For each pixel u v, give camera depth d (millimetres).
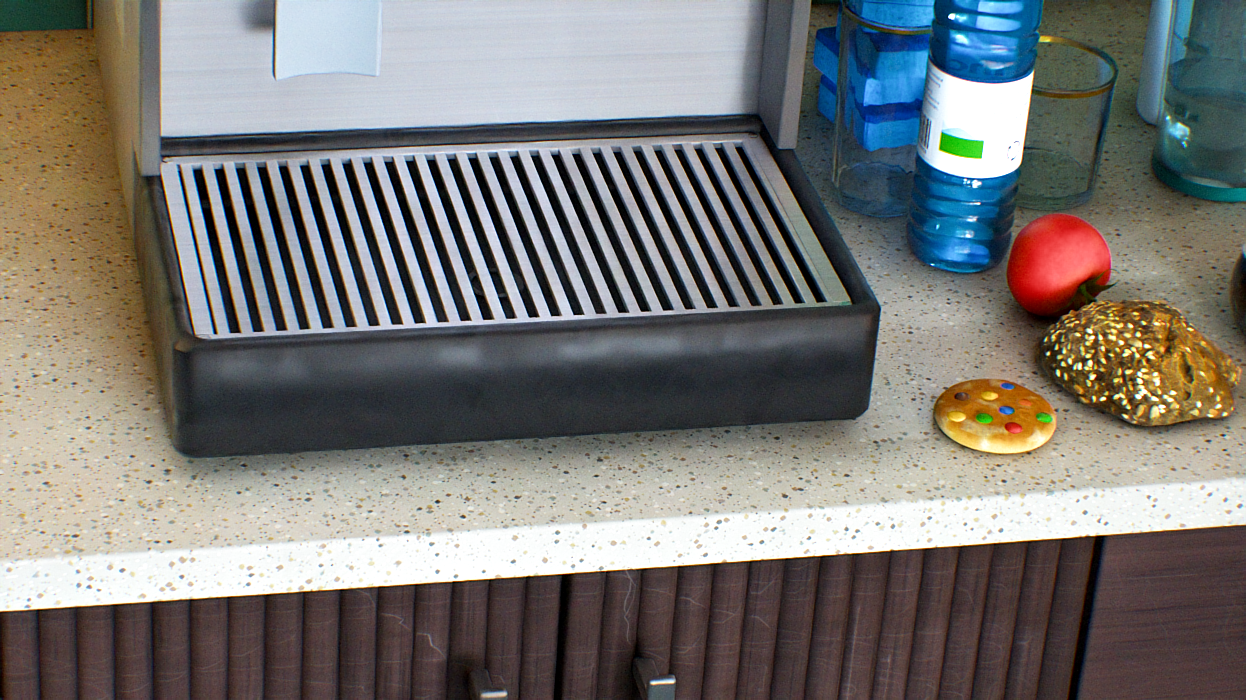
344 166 1971
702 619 1857
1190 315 2019
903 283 2029
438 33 1953
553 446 1843
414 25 1947
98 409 1844
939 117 1998
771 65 1988
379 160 1955
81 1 2246
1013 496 1832
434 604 1811
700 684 1882
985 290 2029
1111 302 1956
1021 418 1877
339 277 1904
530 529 1772
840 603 1872
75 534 1737
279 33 1848
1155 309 1951
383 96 1966
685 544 1799
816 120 2213
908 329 1981
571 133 1994
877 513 1817
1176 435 1897
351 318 1865
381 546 1756
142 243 1911
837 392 1849
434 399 1794
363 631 1810
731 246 1895
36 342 1901
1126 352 1904
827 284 1862
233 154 1948
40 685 1787
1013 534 1845
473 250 1869
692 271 1938
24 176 2072
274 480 1795
